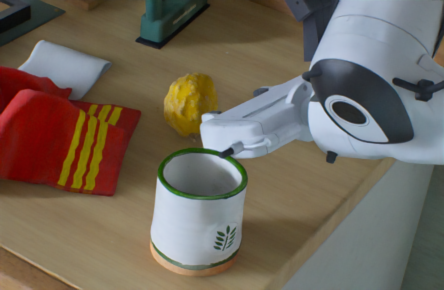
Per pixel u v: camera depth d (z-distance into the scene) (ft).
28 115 3.352
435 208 4.757
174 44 4.260
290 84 3.381
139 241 3.162
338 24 2.660
